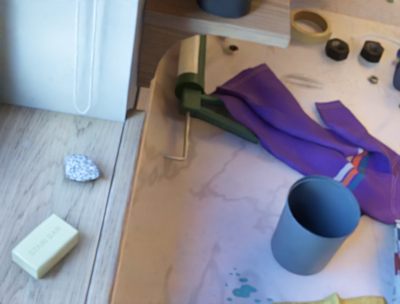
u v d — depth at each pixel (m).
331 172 1.146
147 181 1.131
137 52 0.928
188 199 1.115
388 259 1.074
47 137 0.875
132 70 0.881
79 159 0.831
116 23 0.759
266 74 1.271
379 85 1.301
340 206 1.017
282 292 1.030
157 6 0.861
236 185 1.137
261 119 1.218
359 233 1.098
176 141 1.182
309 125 1.195
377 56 1.320
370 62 1.335
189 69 1.210
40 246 0.759
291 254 1.011
